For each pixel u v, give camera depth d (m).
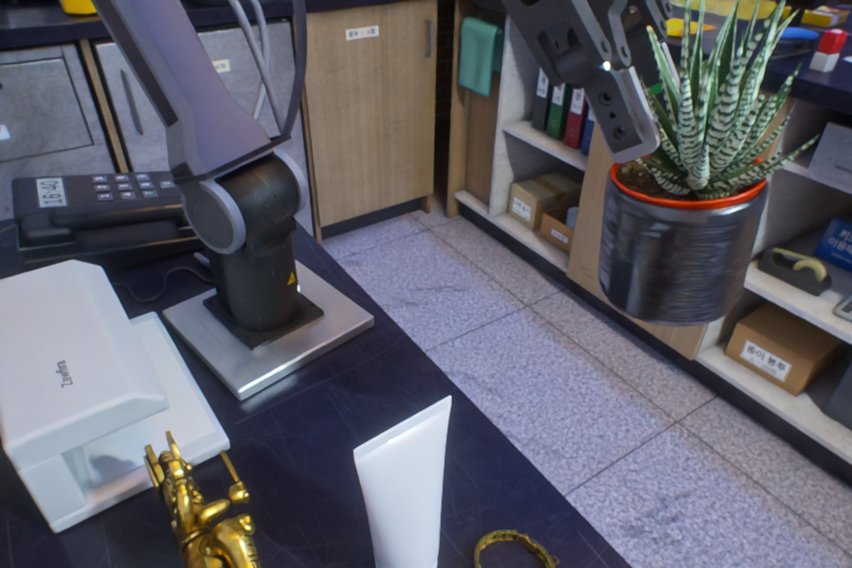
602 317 2.023
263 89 0.554
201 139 0.459
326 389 0.515
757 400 1.590
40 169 1.702
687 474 1.522
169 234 0.671
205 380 0.523
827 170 1.268
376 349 0.557
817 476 1.525
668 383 1.778
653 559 1.341
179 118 0.459
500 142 2.146
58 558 0.394
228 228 0.467
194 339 0.546
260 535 0.407
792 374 1.565
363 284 2.159
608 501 1.456
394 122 2.226
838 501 1.469
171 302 0.610
